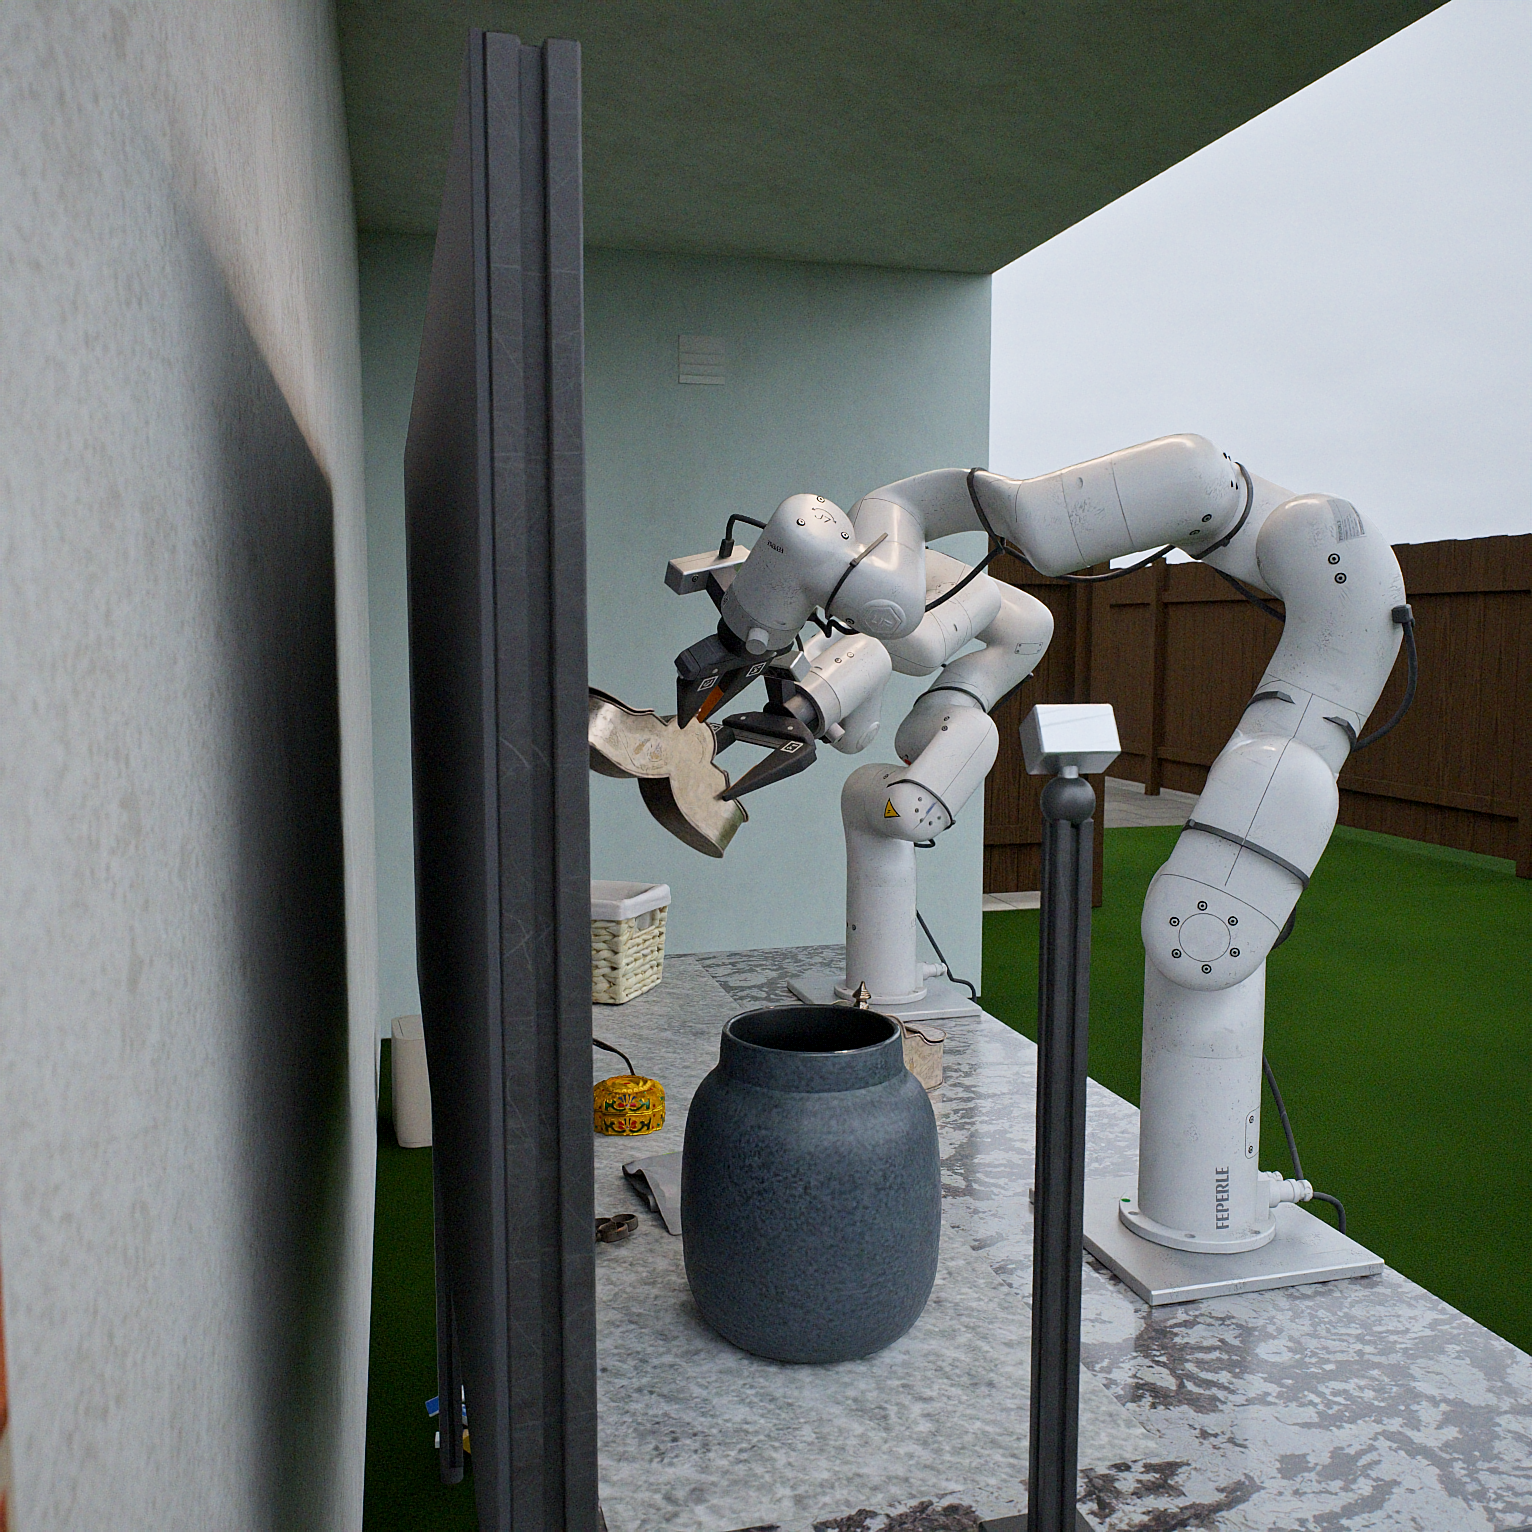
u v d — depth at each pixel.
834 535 1.177
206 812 0.602
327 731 1.638
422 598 1.337
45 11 0.350
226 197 0.739
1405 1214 3.119
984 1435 0.882
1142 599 11.086
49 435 0.343
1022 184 3.760
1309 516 1.039
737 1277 0.946
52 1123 0.328
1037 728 0.701
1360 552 1.027
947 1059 1.655
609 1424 0.894
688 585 1.286
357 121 3.295
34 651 0.323
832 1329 0.938
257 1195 0.762
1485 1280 2.803
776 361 4.554
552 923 0.622
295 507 1.199
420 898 1.731
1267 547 1.070
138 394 0.465
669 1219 1.189
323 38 2.042
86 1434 0.354
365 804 3.310
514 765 0.602
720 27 2.780
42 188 0.342
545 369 0.598
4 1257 0.287
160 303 0.515
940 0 2.660
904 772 1.788
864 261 4.548
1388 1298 1.064
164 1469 0.461
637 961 1.928
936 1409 0.911
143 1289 0.433
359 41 2.846
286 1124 0.954
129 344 0.451
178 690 0.534
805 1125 0.934
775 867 4.722
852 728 1.637
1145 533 1.119
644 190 3.813
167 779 0.503
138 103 0.480
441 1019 1.147
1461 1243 2.972
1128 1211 1.170
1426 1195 3.224
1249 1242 1.116
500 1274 0.622
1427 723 8.103
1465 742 7.818
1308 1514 0.804
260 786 0.837
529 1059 0.616
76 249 0.378
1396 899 6.758
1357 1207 3.157
